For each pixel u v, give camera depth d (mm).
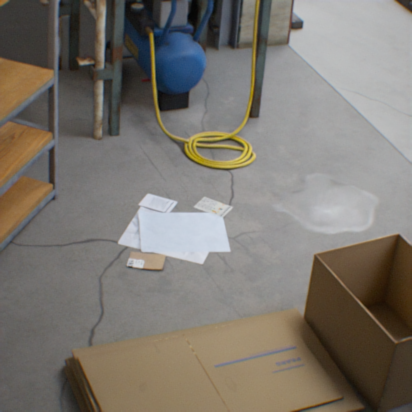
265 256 3105
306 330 2732
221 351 2622
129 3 3815
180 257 3065
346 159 3647
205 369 2558
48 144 3115
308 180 3503
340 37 4598
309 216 3312
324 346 2746
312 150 3683
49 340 2699
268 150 3657
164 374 2531
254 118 3856
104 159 3516
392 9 4970
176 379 2519
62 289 2890
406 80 4266
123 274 2973
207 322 2818
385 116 3962
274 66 4267
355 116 3939
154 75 3652
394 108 4029
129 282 2944
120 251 3069
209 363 2579
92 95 3917
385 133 3842
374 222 3312
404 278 2833
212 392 2489
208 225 3220
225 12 4323
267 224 3254
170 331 2773
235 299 2915
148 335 2752
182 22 3741
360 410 2561
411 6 4946
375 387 2535
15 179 2954
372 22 4794
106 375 2510
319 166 3590
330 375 2584
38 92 2949
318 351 2662
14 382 2549
